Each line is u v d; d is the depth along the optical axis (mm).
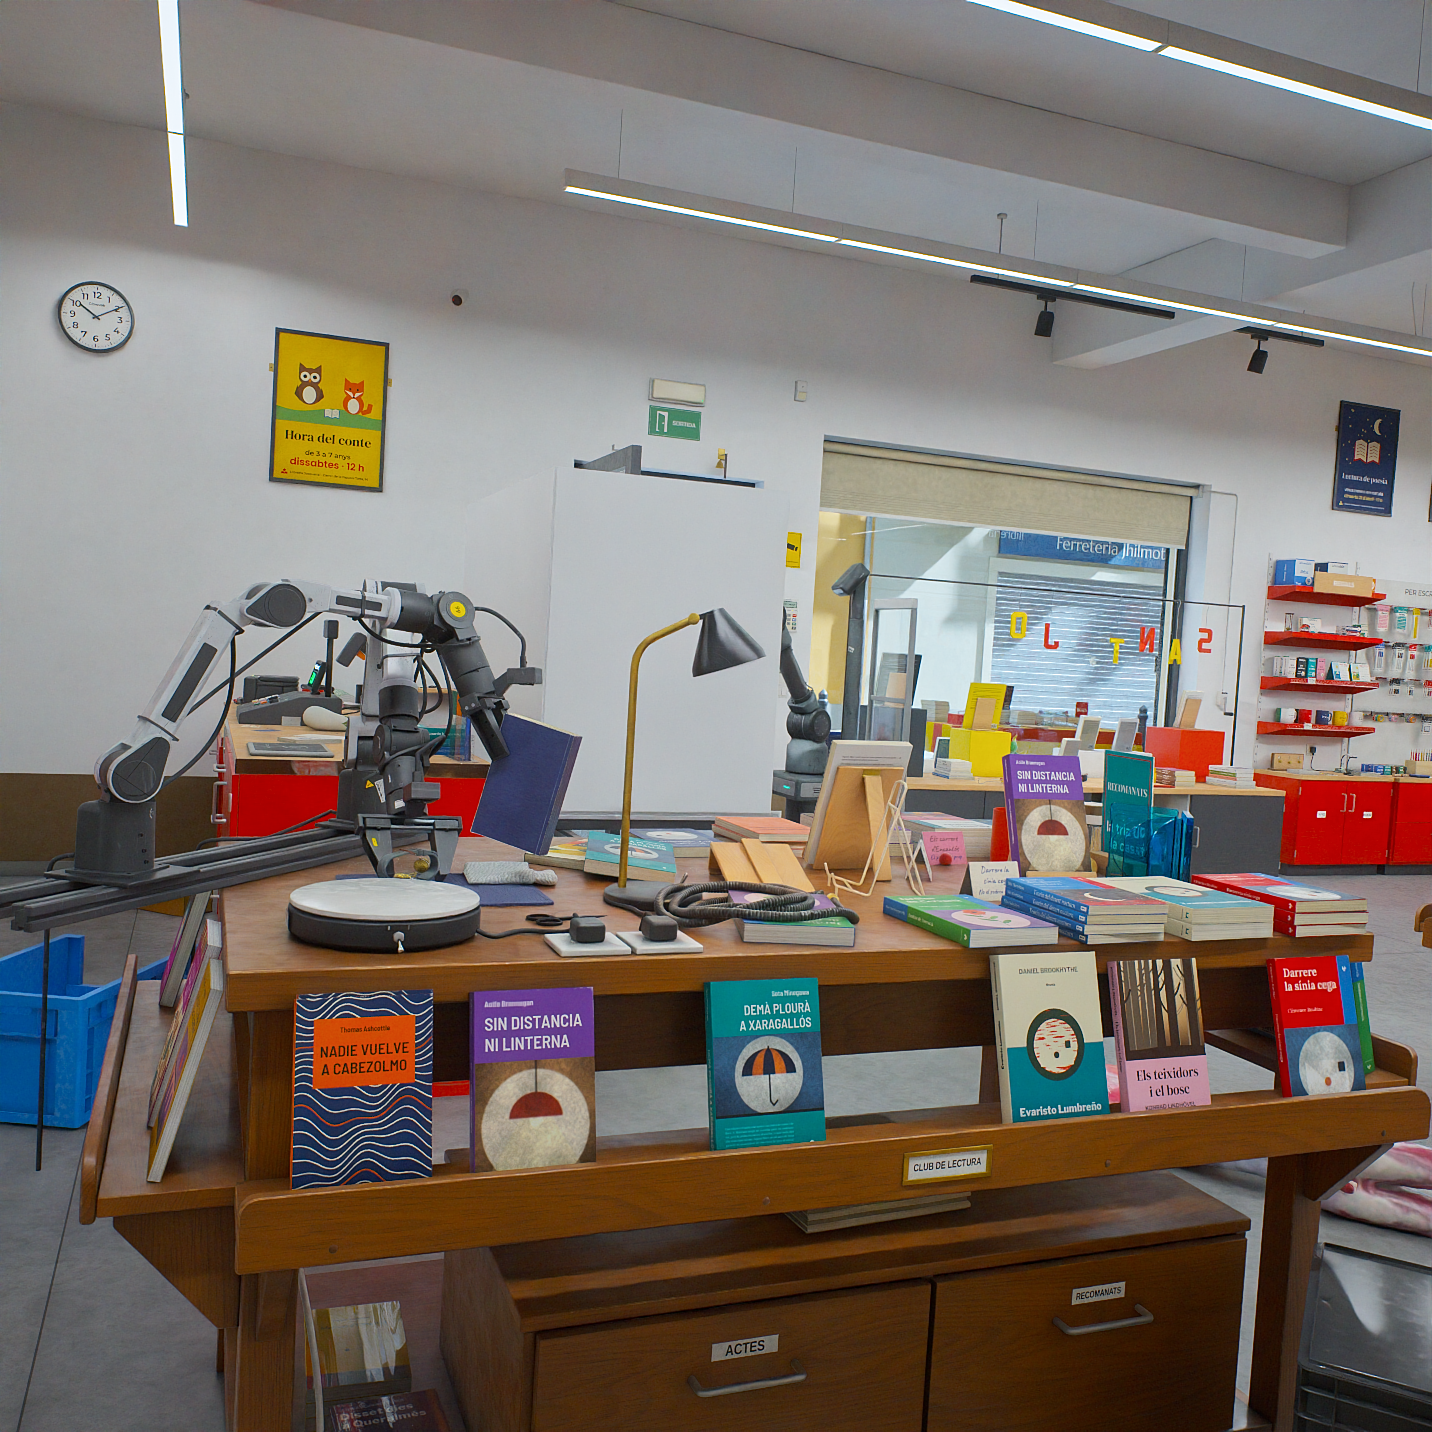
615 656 3788
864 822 2201
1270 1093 1895
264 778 3277
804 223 5428
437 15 4384
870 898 1968
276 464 6344
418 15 4362
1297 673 8569
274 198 6275
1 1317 2283
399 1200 1295
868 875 2175
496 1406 1664
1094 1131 1606
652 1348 1588
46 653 6042
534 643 3838
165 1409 2046
